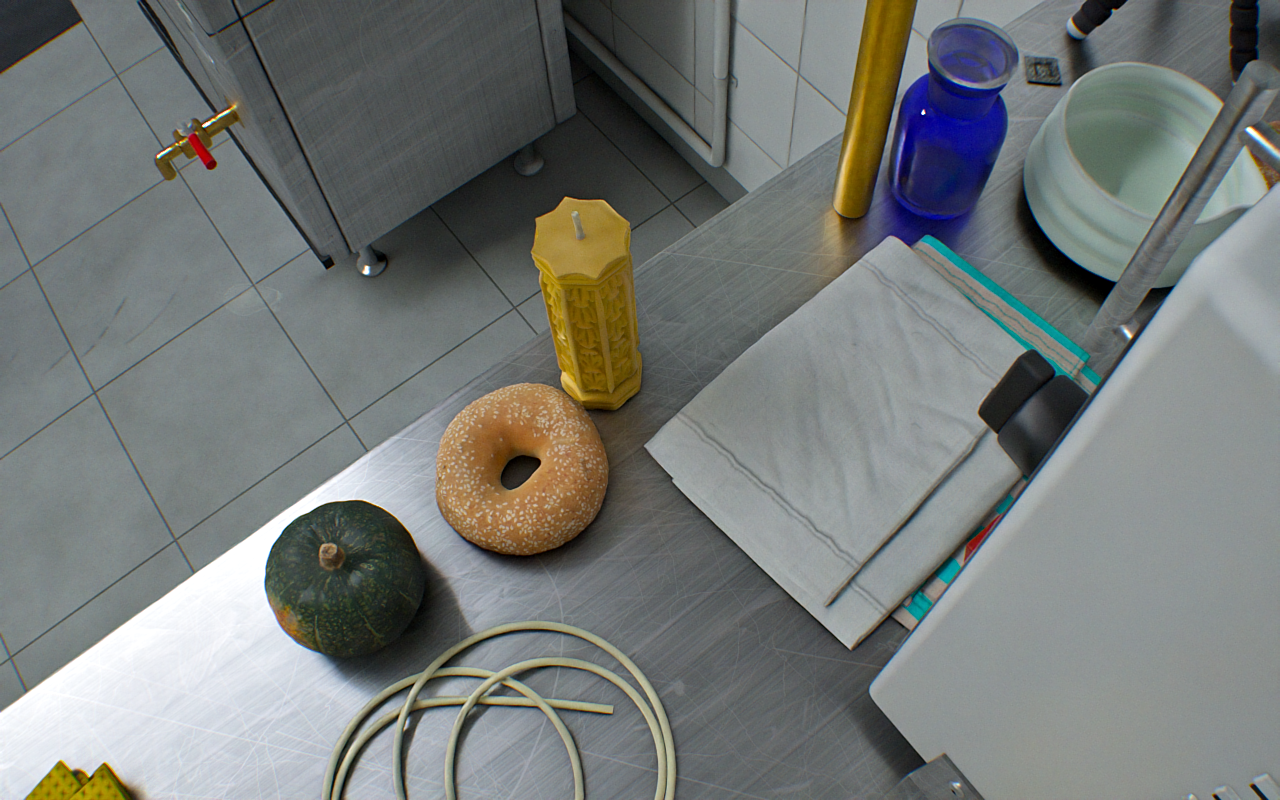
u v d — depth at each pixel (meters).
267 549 0.530
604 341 0.490
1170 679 0.228
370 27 1.246
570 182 1.736
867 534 0.507
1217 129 0.302
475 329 1.627
